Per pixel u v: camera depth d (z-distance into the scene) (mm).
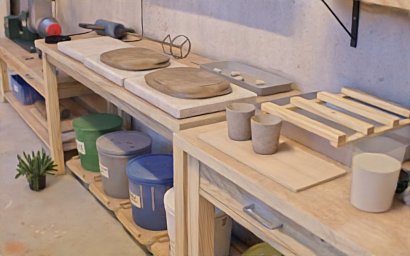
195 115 1633
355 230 1008
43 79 3000
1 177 3022
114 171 2545
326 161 1301
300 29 1850
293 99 1545
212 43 2346
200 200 1525
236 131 1413
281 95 1857
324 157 1347
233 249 2192
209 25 2337
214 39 2326
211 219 1571
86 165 2886
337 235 1004
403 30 1472
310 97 1725
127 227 2363
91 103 3831
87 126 2821
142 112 1875
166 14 2650
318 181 1195
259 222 1221
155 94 1718
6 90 4365
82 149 2850
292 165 1279
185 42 2367
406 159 1321
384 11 1517
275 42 1978
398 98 1537
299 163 1290
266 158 1318
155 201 2264
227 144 1403
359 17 1605
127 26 3069
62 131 3452
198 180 1499
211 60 2347
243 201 1328
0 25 5851
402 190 1142
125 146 2560
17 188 2895
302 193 1160
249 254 1633
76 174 2894
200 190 1505
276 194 1156
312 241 1125
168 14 2633
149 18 2815
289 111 1434
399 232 995
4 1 5233
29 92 4002
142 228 2344
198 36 2434
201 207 1535
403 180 1136
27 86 3975
